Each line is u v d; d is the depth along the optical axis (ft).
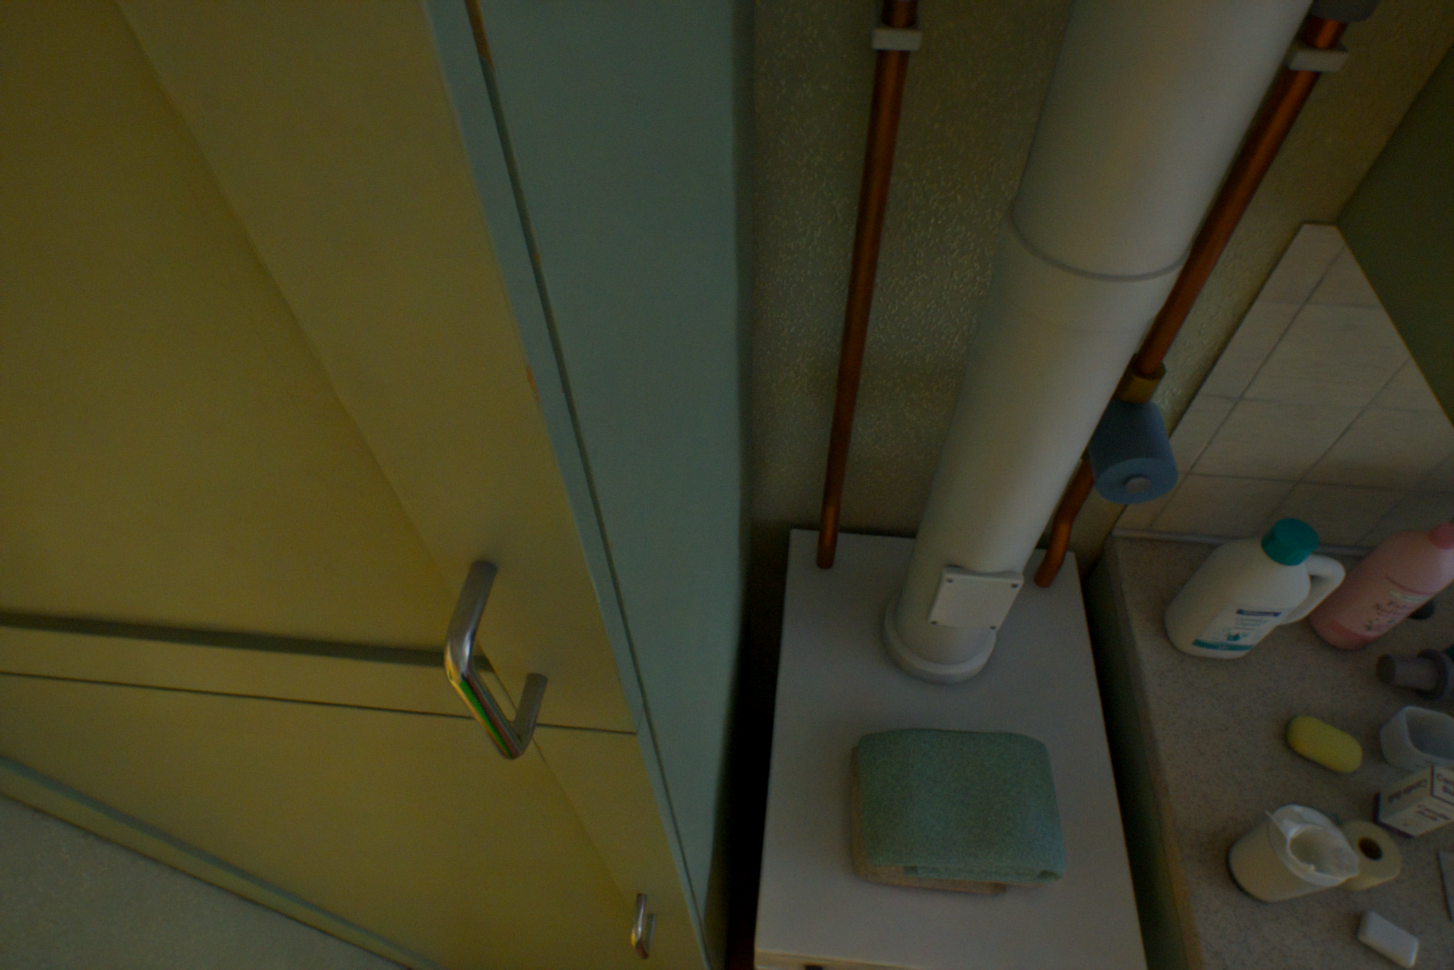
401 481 0.857
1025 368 2.245
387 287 0.646
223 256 0.671
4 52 0.548
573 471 0.860
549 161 0.687
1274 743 3.425
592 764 1.534
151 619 1.262
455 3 0.509
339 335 0.694
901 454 3.808
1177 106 1.621
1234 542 3.333
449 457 0.816
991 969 3.021
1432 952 2.951
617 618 1.143
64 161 0.612
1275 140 2.288
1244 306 2.976
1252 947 2.957
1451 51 2.226
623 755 1.477
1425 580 3.228
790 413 3.658
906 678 3.734
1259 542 3.227
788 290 3.115
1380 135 2.446
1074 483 3.590
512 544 0.936
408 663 1.246
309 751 1.725
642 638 1.318
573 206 0.763
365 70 0.507
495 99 0.579
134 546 1.080
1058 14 2.269
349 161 0.559
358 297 0.657
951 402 3.507
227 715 1.512
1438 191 2.232
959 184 2.701
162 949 3.021
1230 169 2.573
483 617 1.090
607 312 0.922
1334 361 3.107
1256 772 3.349
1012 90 2.444
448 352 0.698
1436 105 2.265
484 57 0.556
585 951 3.763
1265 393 3.268
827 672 3.749
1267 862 2.849
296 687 1.364
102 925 2.738
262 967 3.638
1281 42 1.561
